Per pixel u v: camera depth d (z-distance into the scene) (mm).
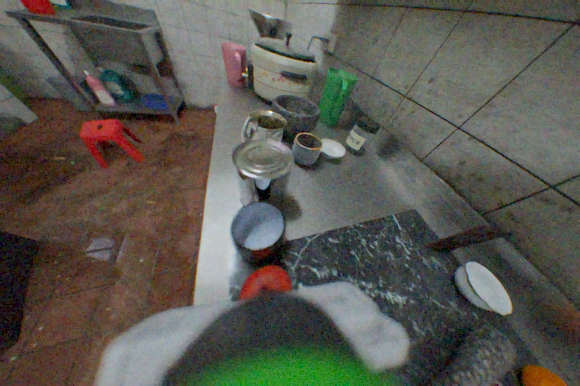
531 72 247
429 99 403
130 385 67
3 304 525
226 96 591
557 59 222
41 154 1016
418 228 363
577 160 217
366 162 510
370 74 581
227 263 223
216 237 243
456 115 353
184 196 1076
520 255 266
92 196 925
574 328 216
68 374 509
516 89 266
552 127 235
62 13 939
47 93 1374
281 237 198
